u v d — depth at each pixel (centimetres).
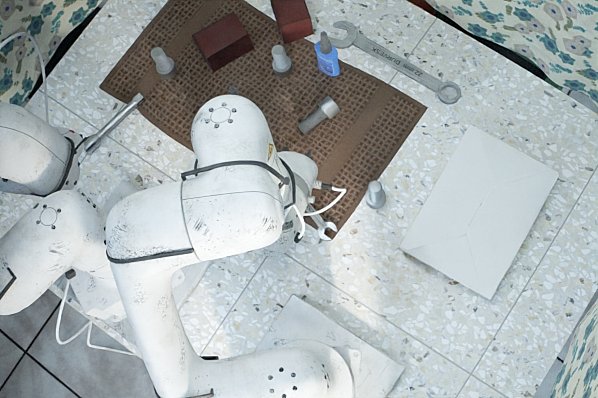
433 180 105.9
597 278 103.5
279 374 71.1
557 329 102.1
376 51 108.9
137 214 62.1
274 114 106.5
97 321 101.7
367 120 107.3
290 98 107.8
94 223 77.4
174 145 106.6
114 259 62.7
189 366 70.4
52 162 76.2
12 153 69.7
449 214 99.8
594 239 104.6
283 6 105.2
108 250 63.5
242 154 64.0
